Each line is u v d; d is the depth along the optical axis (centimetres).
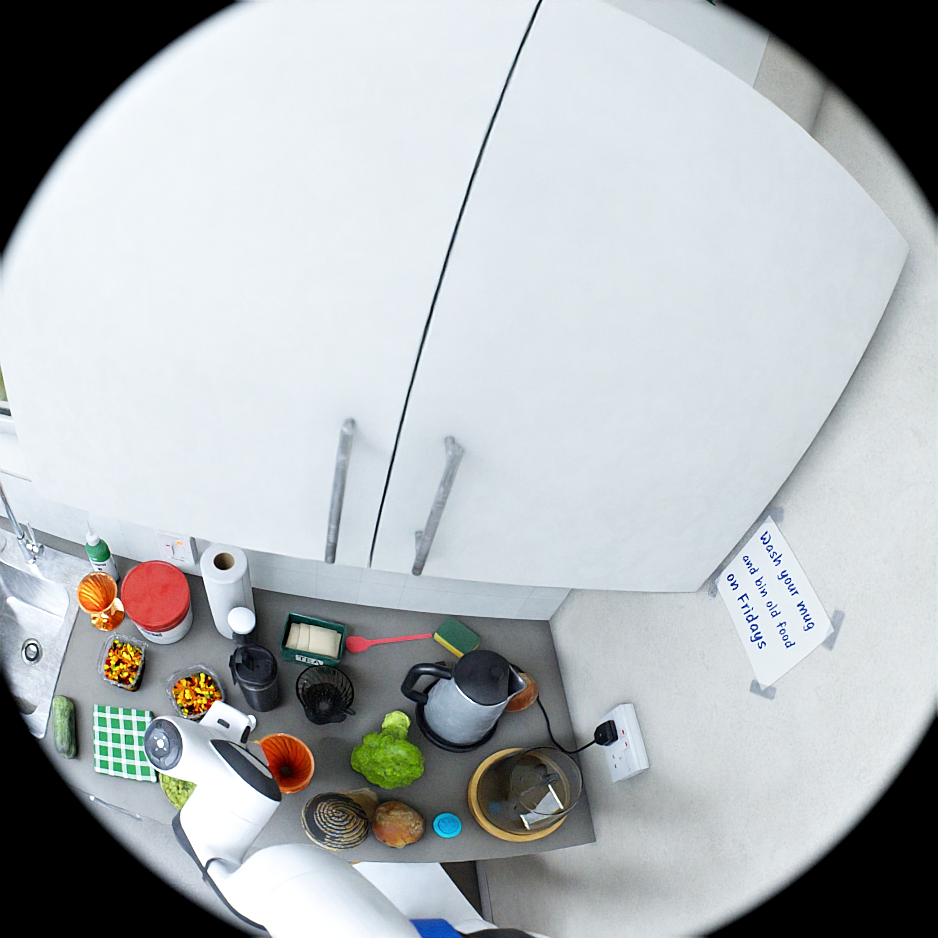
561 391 42.0
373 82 23.5
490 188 30.0
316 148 26.2
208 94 21.1
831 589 45.6
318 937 16.1
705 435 47.2
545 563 57.6
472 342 38.1
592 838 75.1
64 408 34.9
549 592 113.5
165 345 33.7
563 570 59.0
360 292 34.1
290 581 101.2
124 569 89.2
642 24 20.8
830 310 38.0
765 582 57.4
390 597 108.0
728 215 31.8
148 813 50.5
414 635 106.6
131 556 91.7
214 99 21.5
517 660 109.6
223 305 32.7
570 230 32.6
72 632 70.1
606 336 38.8
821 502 50.1
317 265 32.1
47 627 78.5
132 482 42.4
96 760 51.9
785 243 33.3
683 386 42.9
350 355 37.4
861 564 41.7
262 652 74.8
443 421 42.7
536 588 111.7
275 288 32.7
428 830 70.5
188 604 82.7
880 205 37.4
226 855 32.4
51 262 25.2
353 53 21.7
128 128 20.5
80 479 40.9
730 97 24.5
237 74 20.7
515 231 32.4
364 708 88.5
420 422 42.5
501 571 57.5
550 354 39.5
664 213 31.8
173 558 88.6
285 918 17.7
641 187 30.4
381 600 108.5
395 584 104.9
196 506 45.7
